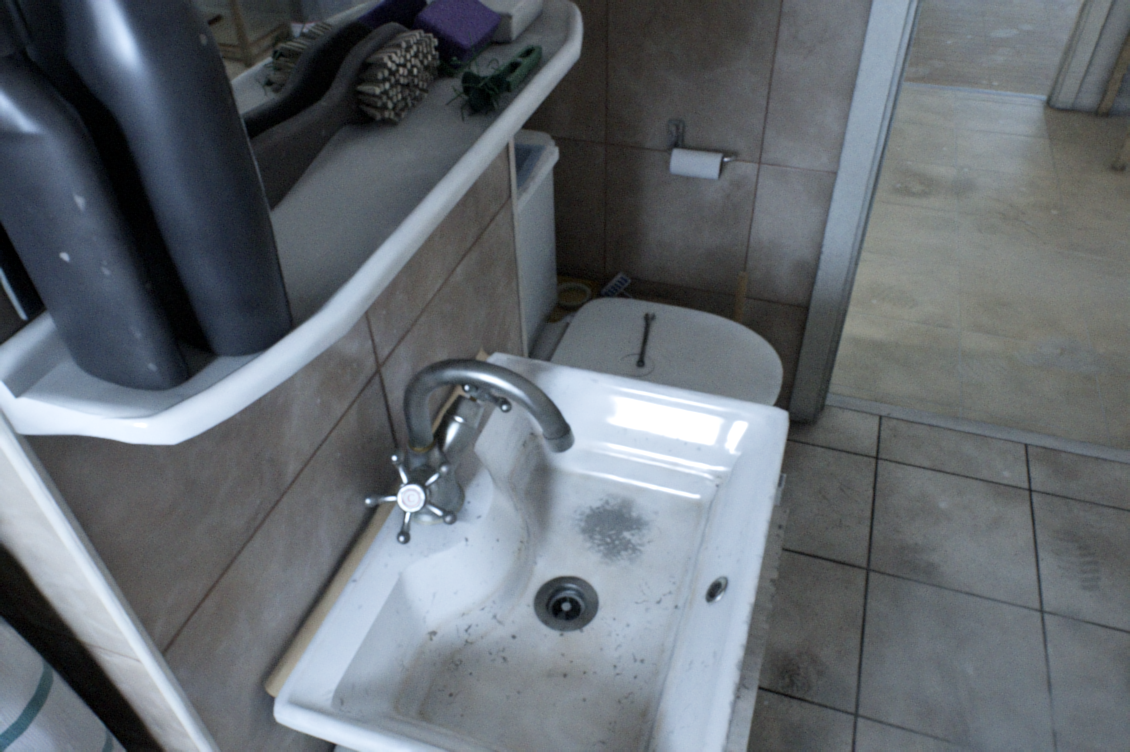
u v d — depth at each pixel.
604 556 0.894
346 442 0.719
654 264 1.958
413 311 0.794
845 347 2.319
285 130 0.512
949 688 1.570
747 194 1.773
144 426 0.370
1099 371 2.223
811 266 1.832
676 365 1.588
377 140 0.587
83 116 0.341
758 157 1.714
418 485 0.696
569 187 1.900
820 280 1.834
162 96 0.323
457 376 0.684
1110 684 1.570
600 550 0.895
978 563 1.778
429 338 0.840
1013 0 4.412
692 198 1.820
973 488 1.932
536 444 0.975
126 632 0.511
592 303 1.746
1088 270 2.569
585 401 0.955
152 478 0.502
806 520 1.873
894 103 1.610
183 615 0.555
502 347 1.052
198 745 0.606
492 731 0.750
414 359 0.816
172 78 0.321
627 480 0.958
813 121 1.633
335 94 0.559
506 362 0.975
